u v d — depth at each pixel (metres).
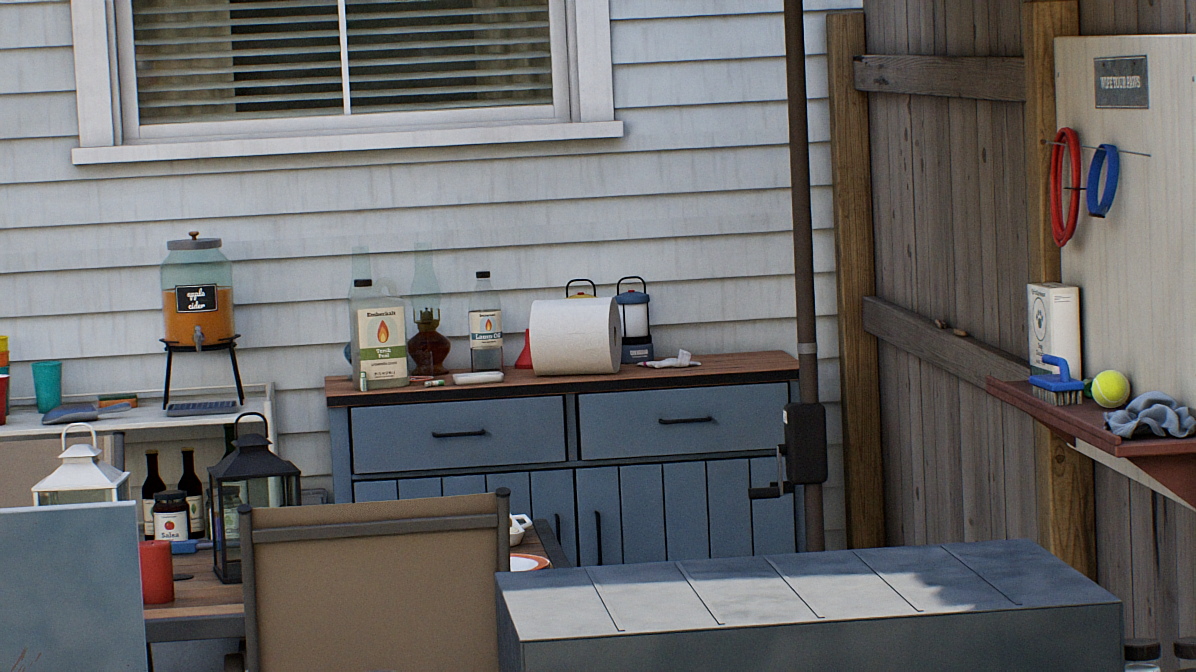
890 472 7.853
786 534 7.570
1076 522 5.778
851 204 7.879
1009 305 6.408
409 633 5.497
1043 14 5.680
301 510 5.360
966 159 6.739
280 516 5.361
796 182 5.968
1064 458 5.764
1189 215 4.860
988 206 6.548
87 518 3.613
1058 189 5.610
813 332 6.000
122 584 3.635
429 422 7.458
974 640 3.785
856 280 7.899
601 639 3.739
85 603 3.635
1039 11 5.679
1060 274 5.730
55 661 3.647
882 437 7.937
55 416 7.482
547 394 7.486
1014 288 6.347
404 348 7.530
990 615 3.784
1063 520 5.775
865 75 7.678
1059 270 5.729
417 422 7.455
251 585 5.398
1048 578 3.971
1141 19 5.275
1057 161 5.612
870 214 7.886
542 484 7.500
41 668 3.647
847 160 7.867
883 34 7.612
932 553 4.198
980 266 6.659
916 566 4.104
